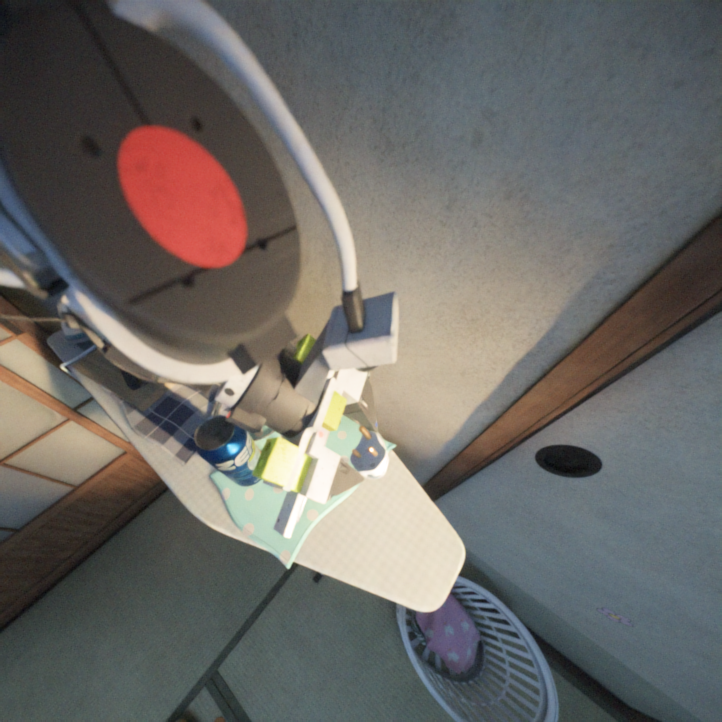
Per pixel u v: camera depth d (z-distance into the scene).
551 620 0.702
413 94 0.180
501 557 0.640
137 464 1.022
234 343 0.065
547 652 0.839
